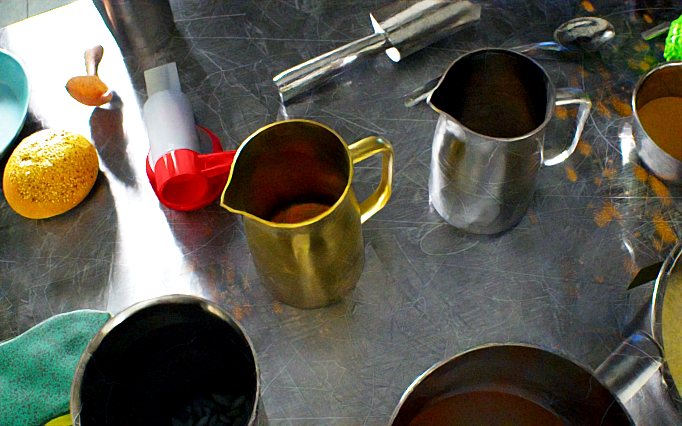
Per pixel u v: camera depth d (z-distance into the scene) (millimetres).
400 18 556
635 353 272
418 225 470
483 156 395
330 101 530
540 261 450
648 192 470
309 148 409
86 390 299
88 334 415
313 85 528
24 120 515
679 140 471
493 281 445
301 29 573
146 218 488
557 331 424
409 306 440
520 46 525
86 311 423
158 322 324
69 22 601
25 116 514
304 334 435
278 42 567
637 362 269
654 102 493
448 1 561
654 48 539
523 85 421
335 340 432
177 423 383
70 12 608
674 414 306
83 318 421
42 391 398
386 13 550
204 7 596
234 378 376
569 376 265
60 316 422
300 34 570
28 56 584
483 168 402
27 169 474
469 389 316
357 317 439
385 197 443
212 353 355
